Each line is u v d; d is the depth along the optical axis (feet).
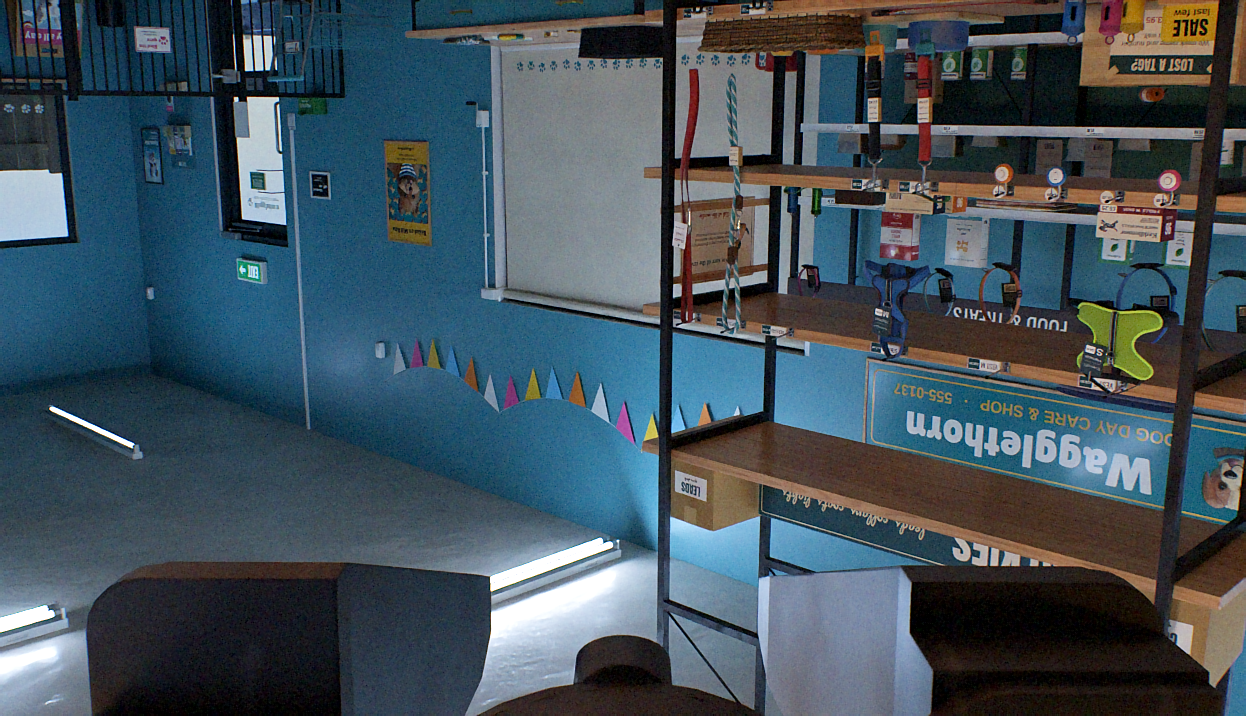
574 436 21.388
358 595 0.470
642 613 17.847
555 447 21.809
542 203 21.313
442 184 22.992
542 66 20.732
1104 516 8.686
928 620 0.440
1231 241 13.112
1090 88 13.944
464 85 22.062
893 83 15.761
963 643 0.431
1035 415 15.031
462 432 23.772
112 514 22.129
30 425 28.306
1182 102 13.250
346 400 26.692
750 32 9.148
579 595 18.501
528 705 0.359
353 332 26.054
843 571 0.523
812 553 17.945
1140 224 7.345
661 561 10.554
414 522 21.744
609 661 0.369
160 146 31.280
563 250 21.121
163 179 31.481
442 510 22.397
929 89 7.913
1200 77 7.539
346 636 0.456
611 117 19.754
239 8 22.945
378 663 0.495
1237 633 8.214
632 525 20.666
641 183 19.512
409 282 24.270
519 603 18.196
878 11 8.534
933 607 0.439
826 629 0.549
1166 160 13.466
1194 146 8.437
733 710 0.360
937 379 15.945
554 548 20.476
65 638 16.956
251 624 0.442
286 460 25.549
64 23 20.719
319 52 25.309
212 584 0.440
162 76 30.613
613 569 19.550
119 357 33.177
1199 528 8.442
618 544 20.013
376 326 25.376
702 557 19.589
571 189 20.723
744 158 10.464
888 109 15.873
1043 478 15.085
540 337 21.632
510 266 22.236
